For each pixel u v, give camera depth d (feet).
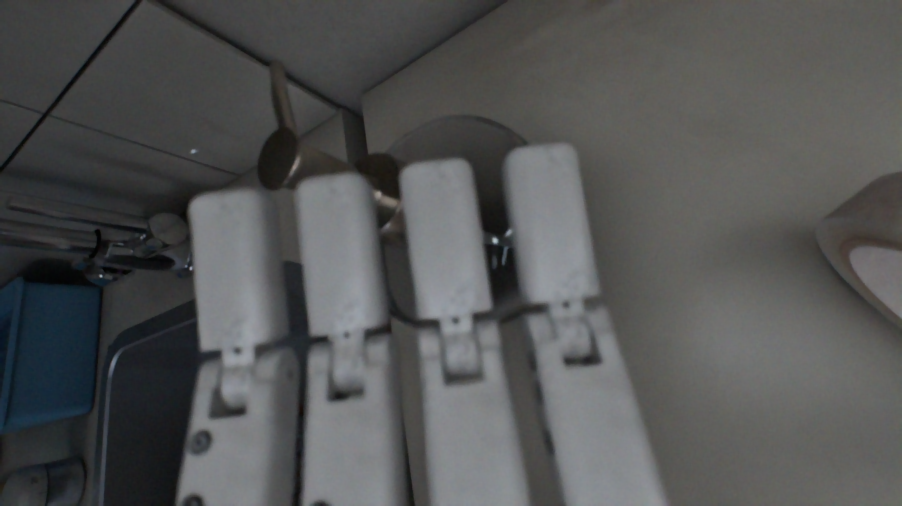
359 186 0.242
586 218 0.238
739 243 0.617
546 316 0.240
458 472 0.199
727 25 0.674
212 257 0.236
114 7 0.758
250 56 0.941
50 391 1.603
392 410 0.221
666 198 0.681
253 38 0.914
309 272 0.235
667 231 0.672
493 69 0.909
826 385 0.542
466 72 0.948
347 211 0.237
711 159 0.655
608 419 0.205
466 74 0.947
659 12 0.736
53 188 1.261
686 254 0.652
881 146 0.551
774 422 0.563
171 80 0.944
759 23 0.650
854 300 0.541
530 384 0.751
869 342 0.527
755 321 0.592
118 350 1.662
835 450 0.527
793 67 0.617
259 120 1.132
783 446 0.554
